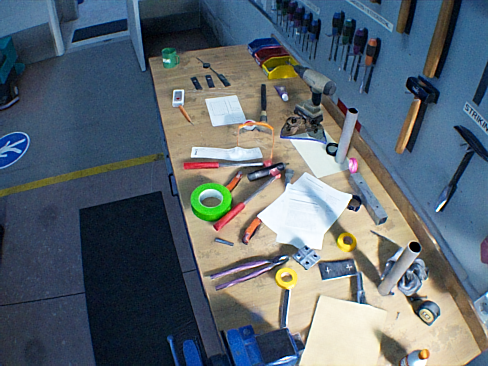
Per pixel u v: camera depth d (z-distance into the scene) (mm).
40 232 2150
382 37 1106
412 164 1126
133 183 2478
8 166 2560
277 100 1680
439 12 813
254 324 961
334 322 959
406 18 926
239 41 2804
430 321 920
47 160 2615
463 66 796
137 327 1773
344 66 1399
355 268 1081
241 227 1187
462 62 795
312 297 1020
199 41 4009
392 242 1155
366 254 1123
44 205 2307
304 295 1025
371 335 927
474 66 756
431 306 916
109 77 3455
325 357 887
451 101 880
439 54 838
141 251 2102
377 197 1290
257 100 1674
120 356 1650
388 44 1087
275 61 1848
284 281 1036
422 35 915
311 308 996
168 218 2286
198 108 1620
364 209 1251
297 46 1774
